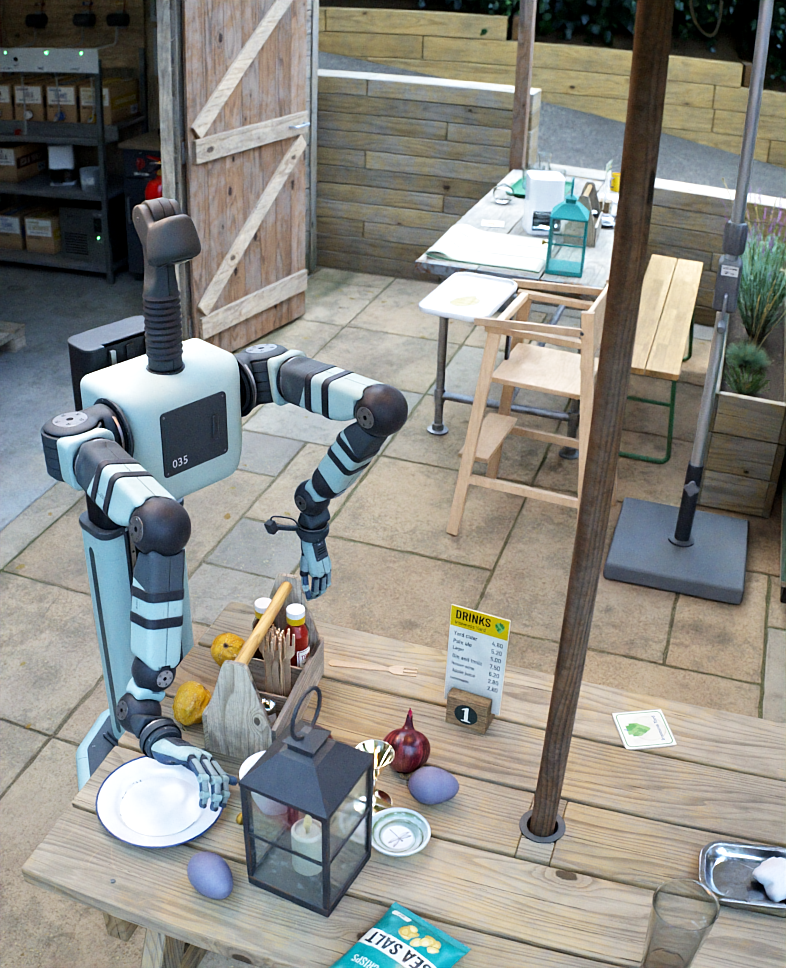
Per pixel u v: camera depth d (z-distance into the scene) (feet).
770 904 4.672
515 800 5.369
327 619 10.635
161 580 5.095
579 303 11.545
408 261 19.353
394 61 23.309
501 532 12.141
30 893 7.478
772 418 11.945
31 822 8.096
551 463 13.582
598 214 13.951
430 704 6.004
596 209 13.926
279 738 4.695
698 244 17.481
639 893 4.838
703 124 23.017
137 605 5.159
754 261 14.698
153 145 17.523
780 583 10.847
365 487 12.899
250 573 11.295
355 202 19.157
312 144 18.234
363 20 22.941
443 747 5.700
